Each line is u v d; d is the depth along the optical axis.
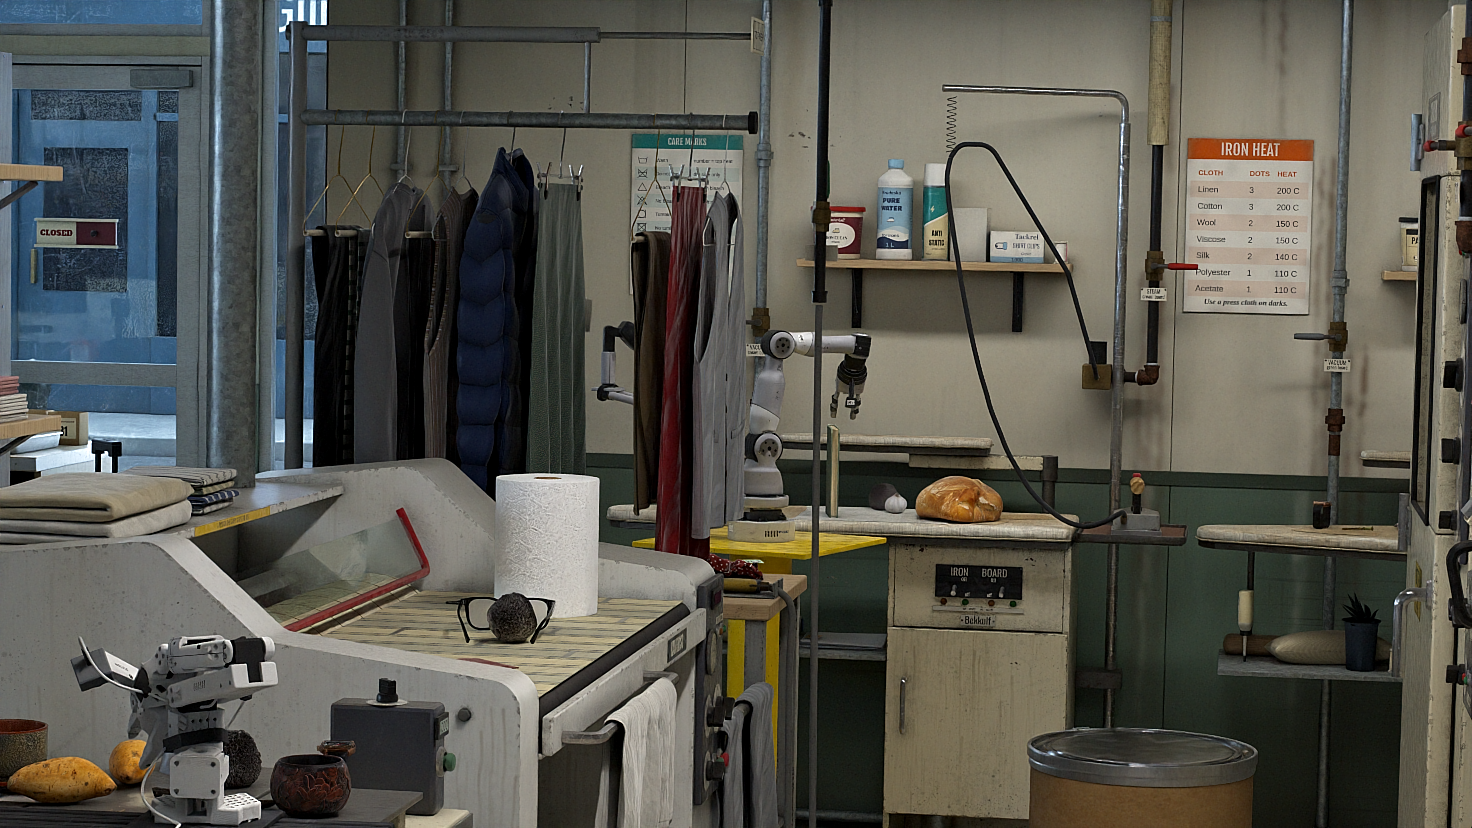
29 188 3.658
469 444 5.226
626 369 7.642
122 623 3.803
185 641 3.105
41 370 10.906
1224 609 7.436
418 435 5.532
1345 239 7.277
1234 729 7.450
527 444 5.237
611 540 7.676
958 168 7.476
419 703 3.628
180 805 3.048
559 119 5.354
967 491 7.074
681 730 4.945
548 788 4.987
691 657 4.935
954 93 7.466
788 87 7.532
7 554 3.822
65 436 8.862
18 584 3.822
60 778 3.361
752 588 5.787
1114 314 7.351
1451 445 4.589
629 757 4.017
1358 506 7.368
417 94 7.686
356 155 7.722
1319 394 7.367
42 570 3.816
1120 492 7.378
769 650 6.791
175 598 3.789
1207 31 7.357
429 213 5.505
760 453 6.788
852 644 7.145
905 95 7.486
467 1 7.650
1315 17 7.313
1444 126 4.731
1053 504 7.386
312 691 3.767
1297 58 7.326
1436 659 4.692
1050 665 6.997
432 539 4.993
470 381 5.223
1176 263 7.270
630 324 6.969
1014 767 7.025
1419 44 7.277
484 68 7.654
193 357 10.810
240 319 4.887
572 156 7.631
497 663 4.101
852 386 6.950
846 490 7.570
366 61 7.702
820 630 7.603
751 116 5.306
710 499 5.193
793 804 6.136
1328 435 7.370
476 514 5.021
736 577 6.082
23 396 3.597
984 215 7.377
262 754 3.783
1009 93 7.233
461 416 5.229
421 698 3.745
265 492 4.842
